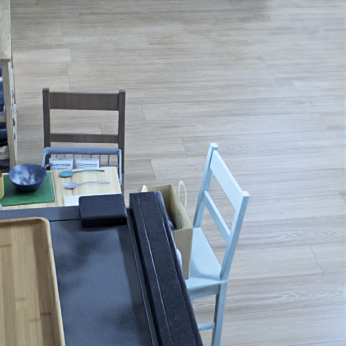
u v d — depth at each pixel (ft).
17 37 19.979
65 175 10.628
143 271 4.216
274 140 16.444
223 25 21.295
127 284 4.112
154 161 15.539
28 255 4.223
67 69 18.646
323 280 12.856
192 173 15.257
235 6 22.467
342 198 14.821
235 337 11.691
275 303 12.344
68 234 4.431
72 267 4.201
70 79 18.233
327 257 13.351
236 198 10.031
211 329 11.802
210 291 10.595
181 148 15.992
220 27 21.173
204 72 18.892
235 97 17.925
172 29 20.898
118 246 4.366
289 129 16.854
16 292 3.981
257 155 15.922
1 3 14.406
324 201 14.709
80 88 17.895
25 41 19.807
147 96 17.746
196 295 10.556
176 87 18.179
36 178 10.419
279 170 15.506
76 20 21.059
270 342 11.644
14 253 4.231
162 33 20.650
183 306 3.909
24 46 19.564
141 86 18.129
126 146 15.946
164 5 22.252
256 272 12.934
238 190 9.972
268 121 17.092
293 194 14.846
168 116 17.046
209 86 18.306
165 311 3.877
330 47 20.471
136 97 17.680
